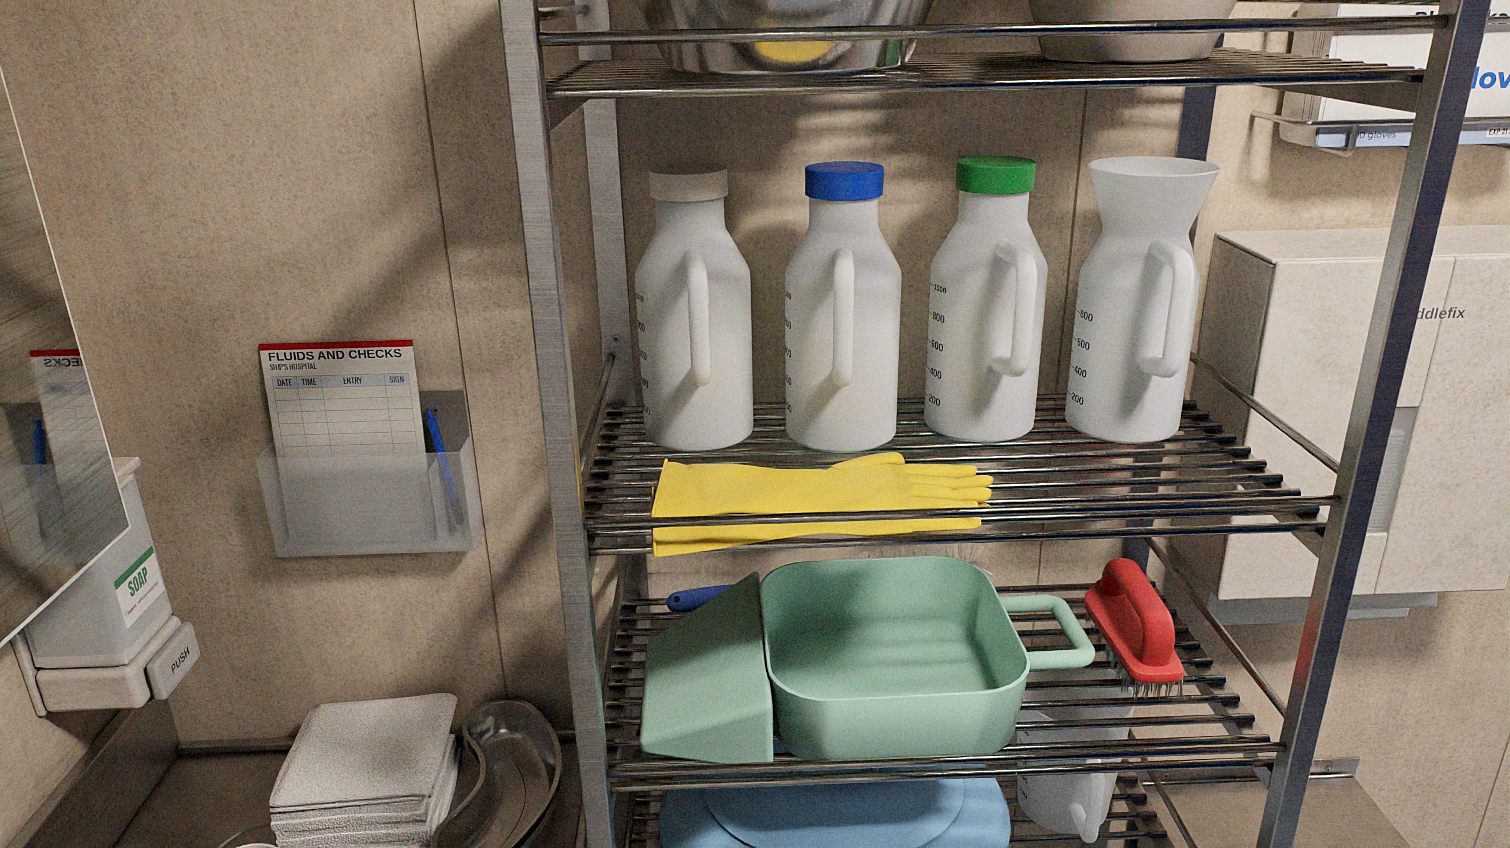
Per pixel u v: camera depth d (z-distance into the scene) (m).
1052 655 0.893
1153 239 0.857
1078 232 1.006
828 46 0.683
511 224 0.982
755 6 0.662
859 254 0.850
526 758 1.149
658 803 1.252
